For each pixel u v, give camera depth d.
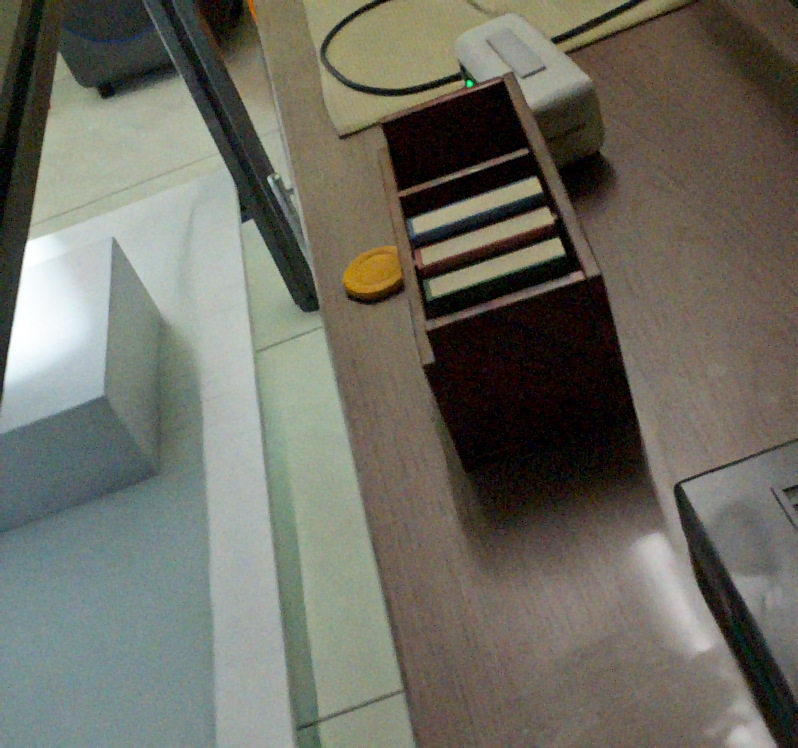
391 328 0.680
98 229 1.433
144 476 1.049
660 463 0.541
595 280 0.503
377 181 0.806
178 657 0.888
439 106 0.659
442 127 0.668
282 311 1.586
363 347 0.675
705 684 0.452
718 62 0.778
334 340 0.689
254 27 2.344
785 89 0.730
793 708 0.395
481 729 0.469
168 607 0.930
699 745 0.435
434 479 0.579
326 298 0.723
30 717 0.892
